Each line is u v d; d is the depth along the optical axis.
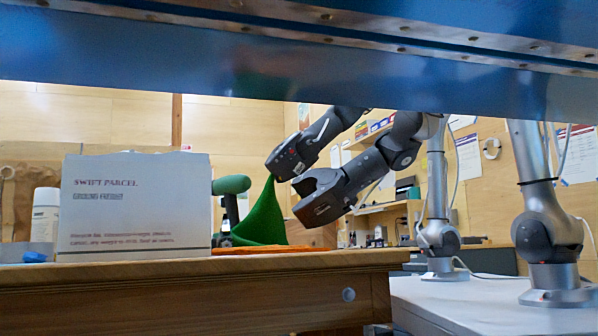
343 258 0.746
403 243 2.825
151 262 0.645
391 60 0.311
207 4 0.224
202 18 0.240
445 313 0.613
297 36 0.267
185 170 0.794
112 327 0.638
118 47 0.282
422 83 0.370
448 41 0.277
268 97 0.418
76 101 5.728
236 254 0.752
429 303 0.722
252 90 0.391
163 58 0.304
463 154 2.911
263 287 0.721
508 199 2.552
